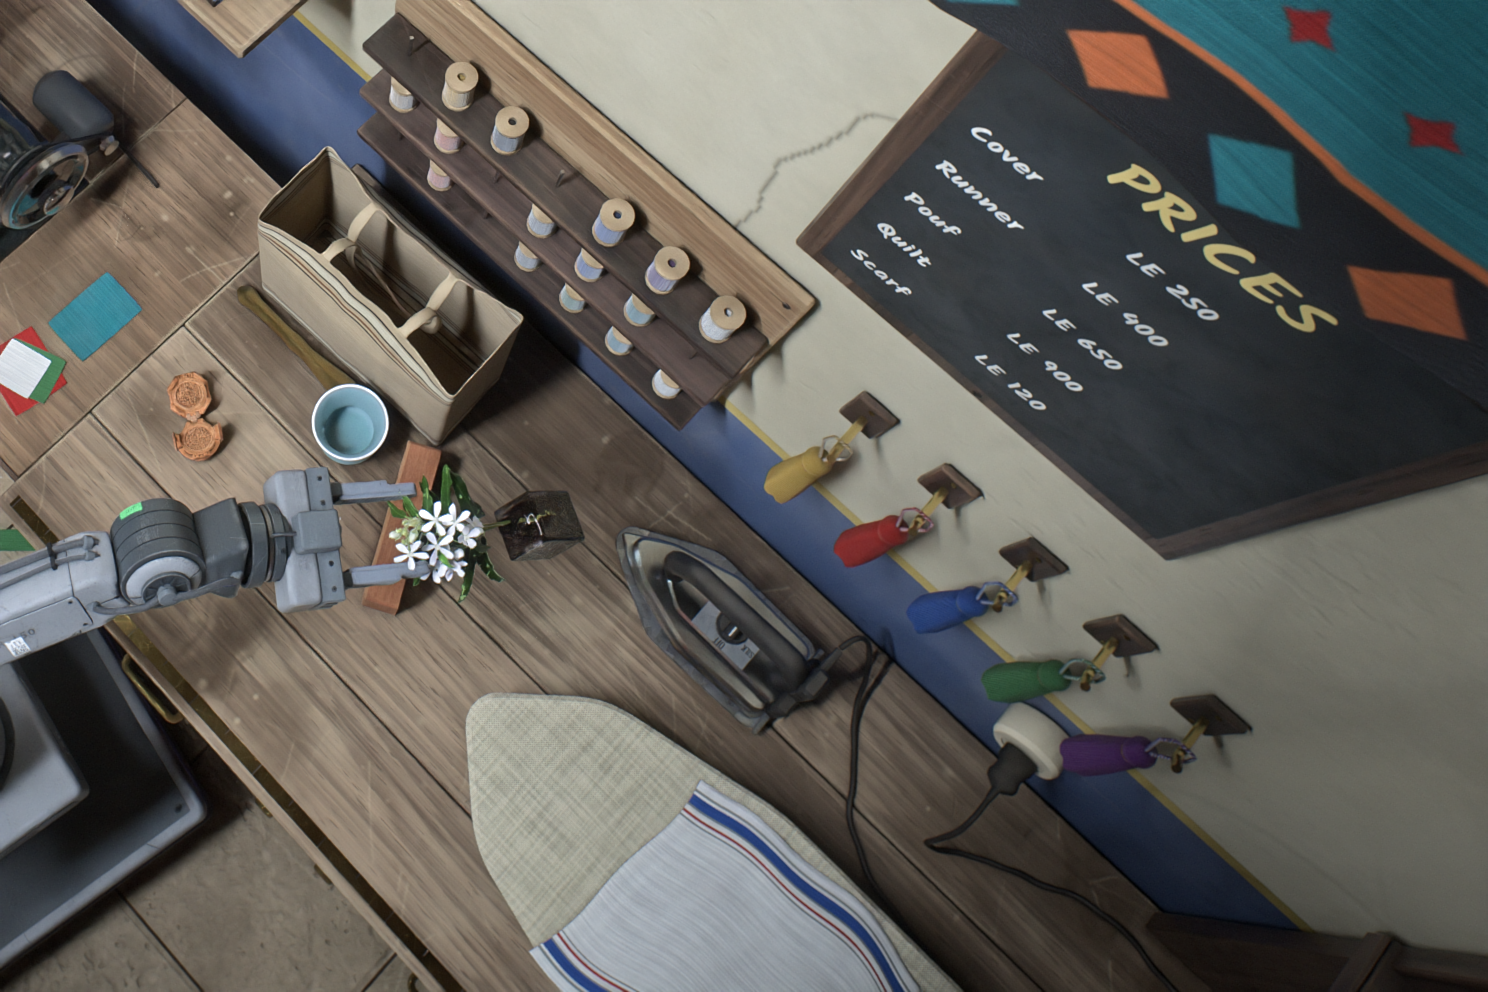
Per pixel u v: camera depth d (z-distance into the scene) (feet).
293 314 6.178
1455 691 3.266
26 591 4.139
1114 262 3.048
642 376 5.151
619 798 5.319
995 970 5.322
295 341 6.108
